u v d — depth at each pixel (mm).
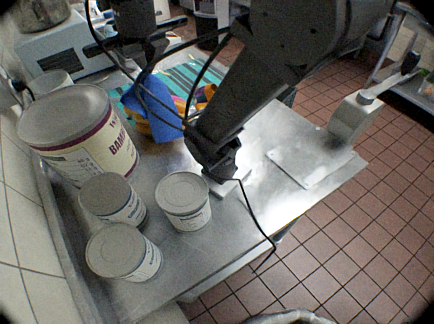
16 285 207
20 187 346
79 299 287
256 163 487
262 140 526
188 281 353
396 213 1292
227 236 395
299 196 435
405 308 968
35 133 330
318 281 1101
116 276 260
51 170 460
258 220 410
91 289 309
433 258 1103
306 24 115
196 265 367
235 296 1084
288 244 1228
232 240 390
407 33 1825
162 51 352
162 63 760
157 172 484
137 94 275
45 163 449
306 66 151
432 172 1451
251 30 154
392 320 943
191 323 906
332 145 502
